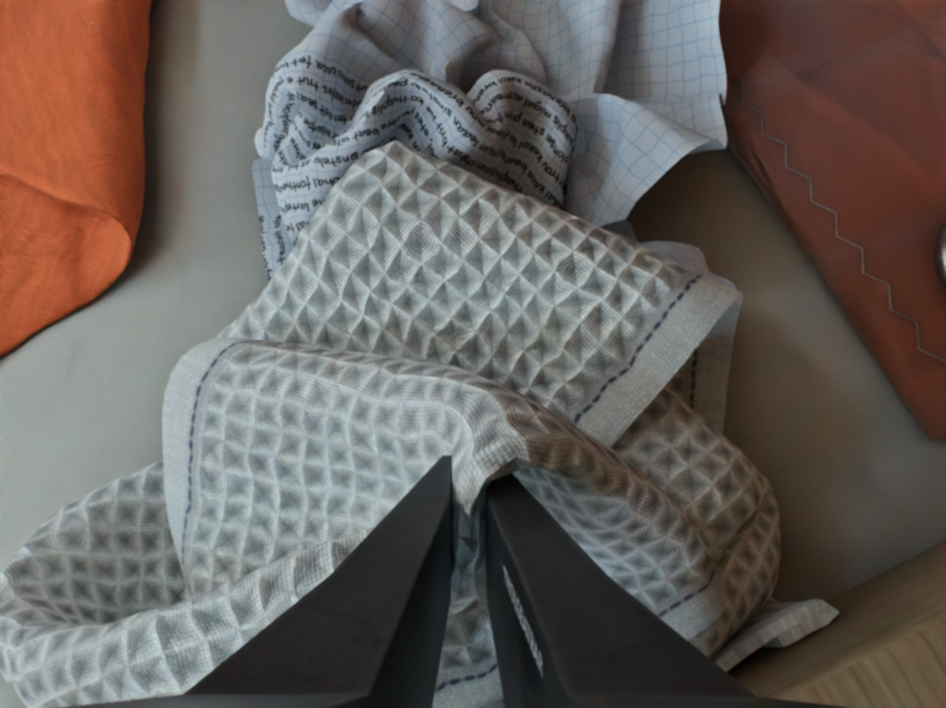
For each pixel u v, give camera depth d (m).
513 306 0.165
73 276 0.216
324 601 0.084
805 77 0.231
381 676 0.074
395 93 0.175
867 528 0.199
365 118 0.173
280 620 0.080
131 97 0.222
